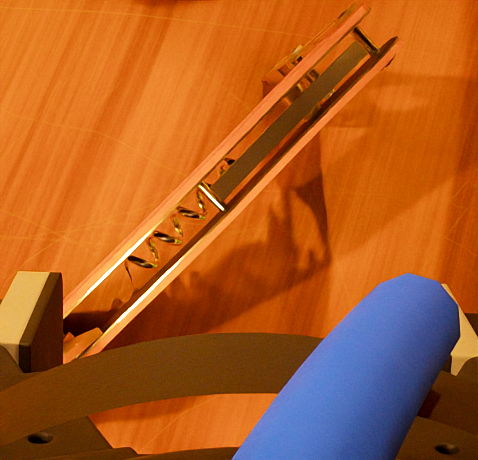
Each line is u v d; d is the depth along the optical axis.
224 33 0.368
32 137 0.333
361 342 0.070
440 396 0.090
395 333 0.073
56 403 0.088
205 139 0.356
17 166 0.329
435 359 0.078
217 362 0.089
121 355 0.094
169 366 0.090
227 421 0.334
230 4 0.372
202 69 0.362
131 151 0.345
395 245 0.373
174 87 0.356
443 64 0.400
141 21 0.358
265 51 0.373
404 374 0.070
